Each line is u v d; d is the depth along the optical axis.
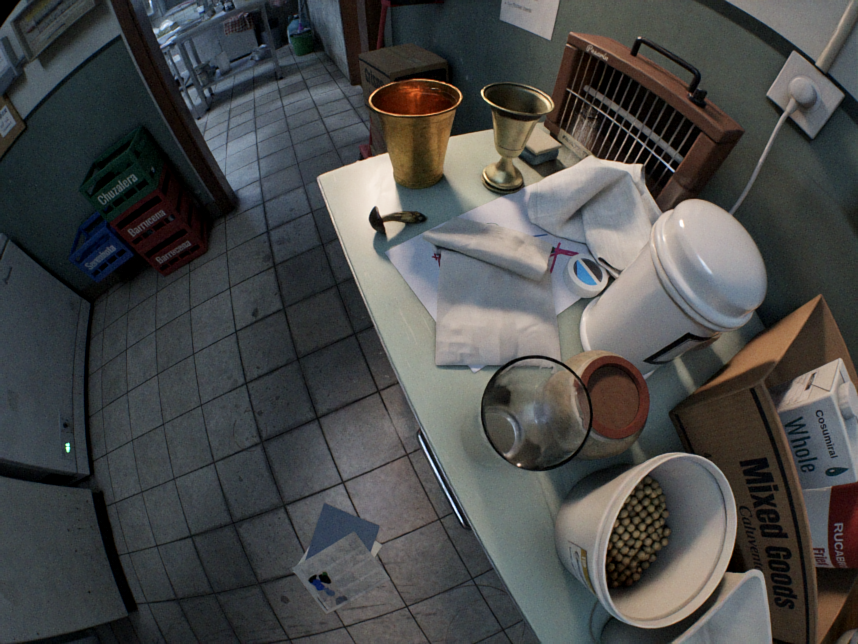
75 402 0.859
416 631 0.792
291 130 1.774
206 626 0.679
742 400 0.190
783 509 0.148
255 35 2.408
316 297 1.263
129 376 1.057
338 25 1.661
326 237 1.388
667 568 0.187
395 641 0.769
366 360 1.169
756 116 0.227
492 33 0.583
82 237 0.897
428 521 0.960
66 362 0.858
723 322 0.162
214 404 1.058
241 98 2.080
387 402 1.113
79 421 0.850
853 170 0.130
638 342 0.238
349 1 1.368
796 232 0.250
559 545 0.225
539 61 0.526
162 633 0.599
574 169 0.341
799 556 0.121
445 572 0.890
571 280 0.325
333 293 1.273
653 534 0.214
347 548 0.900
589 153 0.408
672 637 0.130
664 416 0.287
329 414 1.083
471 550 0.925
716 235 0.152
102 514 0.747
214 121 1.923
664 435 0.279
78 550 0.487
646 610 0.149
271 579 0.821
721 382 0.248
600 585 0.145
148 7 1.248
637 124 0.342
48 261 0.786
